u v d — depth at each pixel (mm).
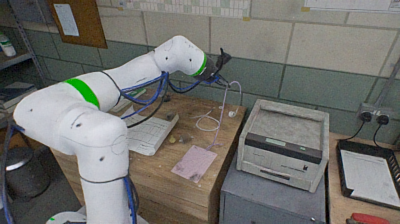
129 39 1590
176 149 1220
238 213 1182
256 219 1154
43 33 1863
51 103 498
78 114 480
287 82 1350
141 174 1147
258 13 1200
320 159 972
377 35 1070
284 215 1058
